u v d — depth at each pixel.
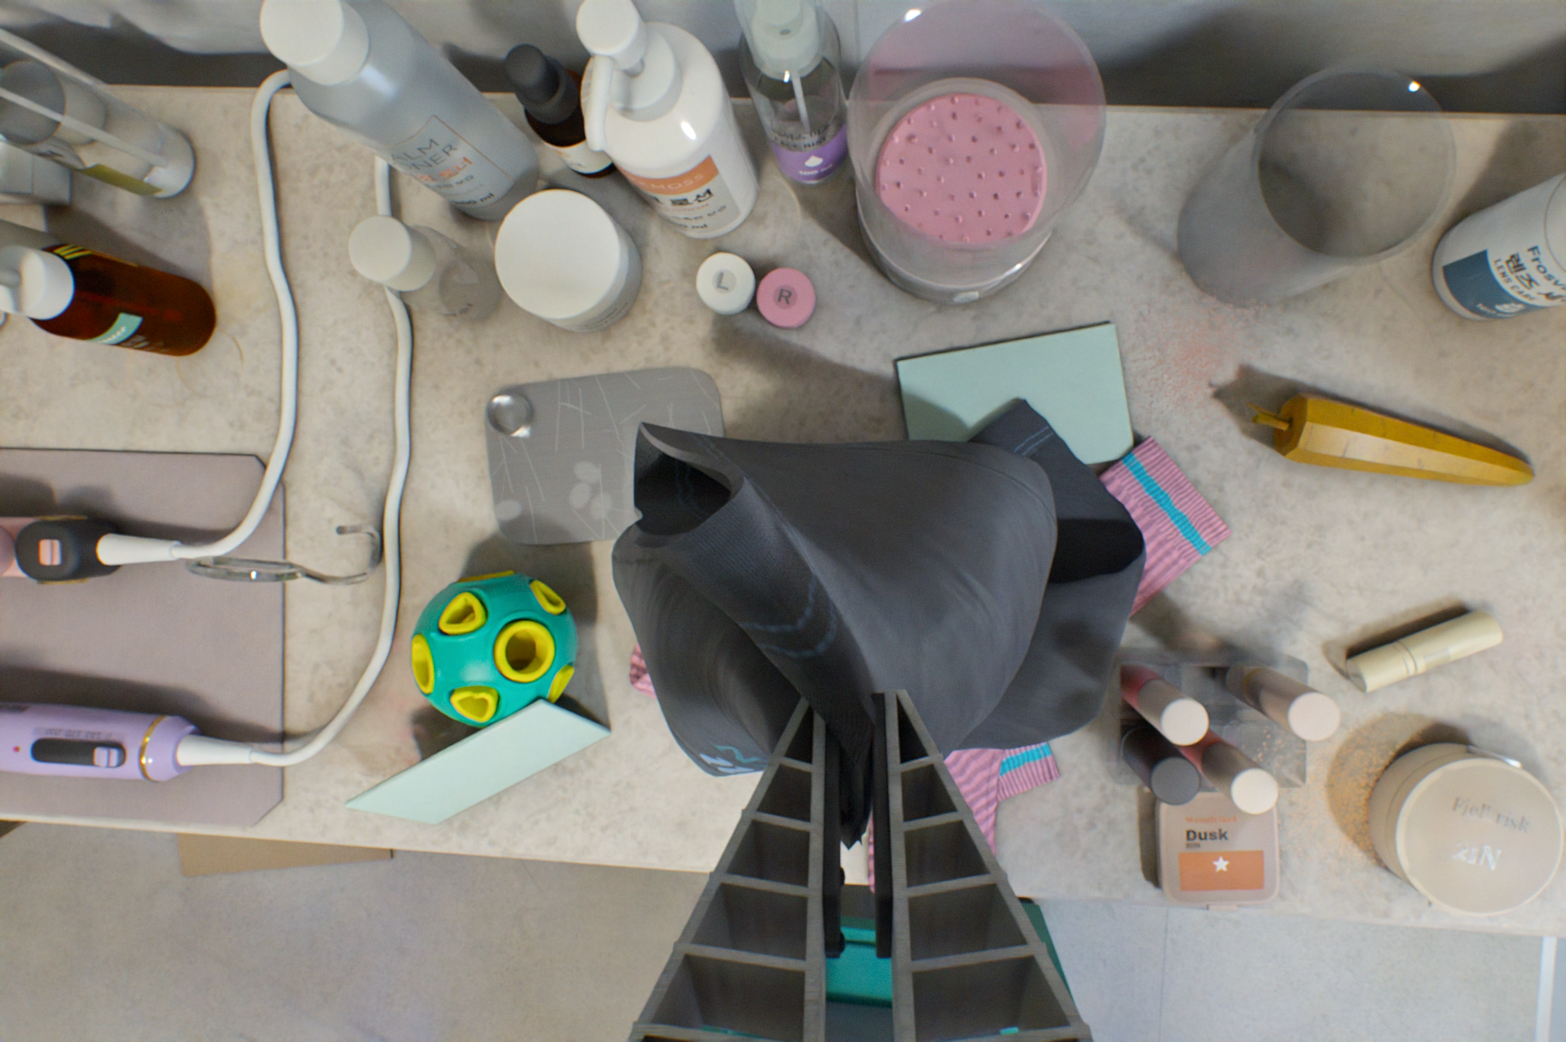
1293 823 0.470
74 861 1.312
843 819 0.135
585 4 0.309
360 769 0.502
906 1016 0.101
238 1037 1.305
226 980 1.303
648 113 0.349
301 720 0.503
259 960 1.299
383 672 0.499
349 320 0.493
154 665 0.505
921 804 0.133
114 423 0.504
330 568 0.499
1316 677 0.466
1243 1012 1.209
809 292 0.460
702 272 0.464
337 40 0.325
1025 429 0.463
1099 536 0.461
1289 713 0.392
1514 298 0.412
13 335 0.506
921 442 0.393
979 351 0.468
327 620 0.500
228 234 0.496
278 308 0.496
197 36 0.553
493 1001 1.278
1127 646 0.472
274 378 0.497
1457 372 0.456
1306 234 0.459
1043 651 0.435
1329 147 0.457
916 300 0.473
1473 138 0.452
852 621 0.161
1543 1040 1.182
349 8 0.332
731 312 0.470
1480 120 0.451
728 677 0.231
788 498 0.245
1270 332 0.462
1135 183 0.463
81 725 0.474
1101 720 0.474
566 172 0.483
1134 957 1.216
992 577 0.271
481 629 0.422
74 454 0.504
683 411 0.482
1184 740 0.384
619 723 0.492
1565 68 0.512
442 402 0.492
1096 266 0.466
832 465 0.327
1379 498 0.461
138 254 0.500
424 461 0.493
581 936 1.266
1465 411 0.457
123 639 0.506
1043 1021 0.108
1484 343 0.455
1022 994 0.112
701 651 0.272
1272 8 0.464
